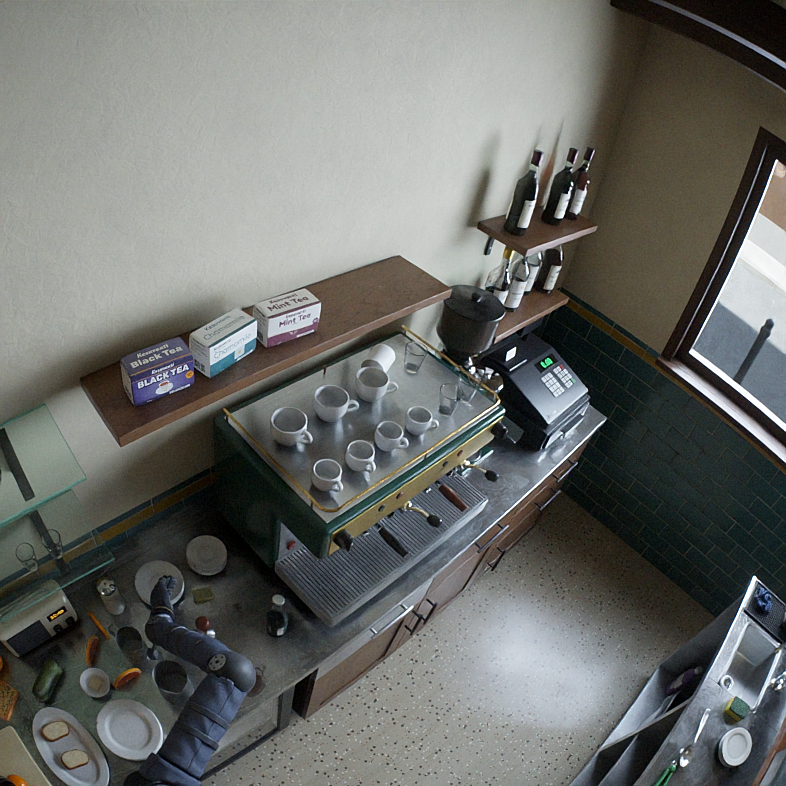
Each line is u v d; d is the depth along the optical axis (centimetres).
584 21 149.1
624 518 301.2
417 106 128.9
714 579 267.2
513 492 200.3
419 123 133.6
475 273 203.7
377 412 152.6
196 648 103.3
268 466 133.2
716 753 128.0
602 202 240.7
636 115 207.9
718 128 182.7
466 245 187.3
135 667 128.7
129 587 146.0
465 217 176.3
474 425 156.1
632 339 259.0
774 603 176.6
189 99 86.5
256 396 149.6
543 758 206.7
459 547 179.5
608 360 273.4
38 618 117.1
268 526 142.7
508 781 197.0
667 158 207.5
